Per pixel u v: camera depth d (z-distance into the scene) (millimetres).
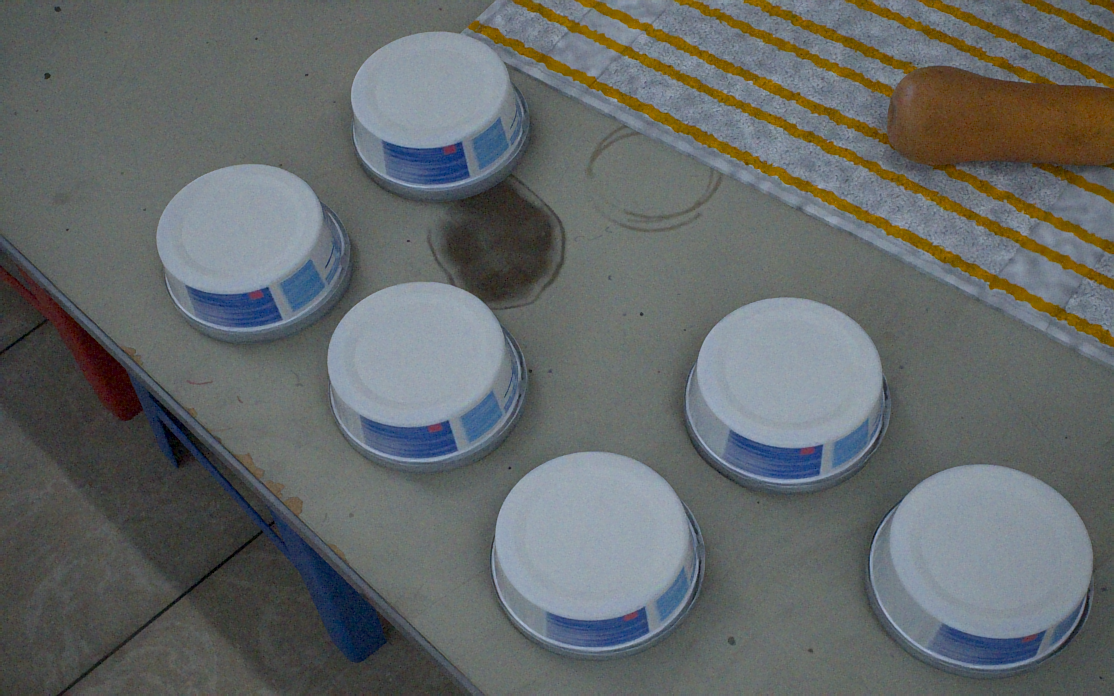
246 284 770
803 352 729
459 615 719
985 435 750
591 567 679
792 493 737
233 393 792
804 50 883
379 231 841
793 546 726
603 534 687
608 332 796
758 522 734
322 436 775
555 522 691
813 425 707
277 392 791
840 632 702
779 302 743
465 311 754
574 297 809
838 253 812
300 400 787
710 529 733
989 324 783
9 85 917
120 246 848
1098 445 743
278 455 771
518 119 850
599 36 900
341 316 813
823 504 736
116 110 901
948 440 750
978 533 674
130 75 915
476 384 730
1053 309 780
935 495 684
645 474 699
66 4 950
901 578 665
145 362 806
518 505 695
